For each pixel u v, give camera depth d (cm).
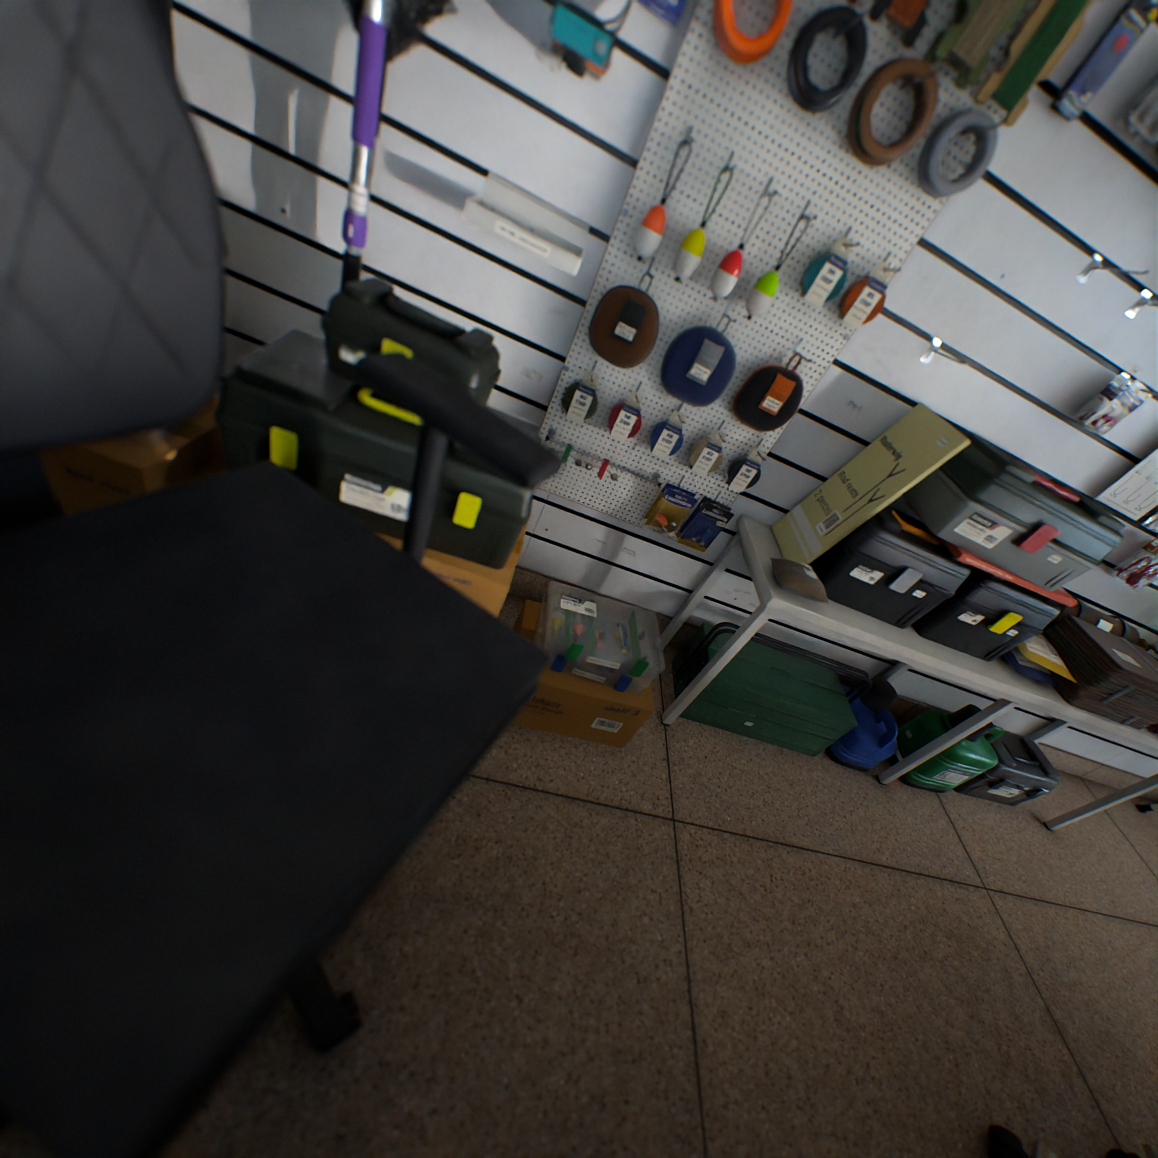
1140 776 208.4
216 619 46.0
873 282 86.4
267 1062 63.9
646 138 78.6
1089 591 139.2
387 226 86.5
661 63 73.2
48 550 44.1
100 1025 27.2
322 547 57.1
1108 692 121.4
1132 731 128.7
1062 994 123.8
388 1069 67.8
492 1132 67.6
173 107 40.2
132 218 41.4
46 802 32.6
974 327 95.7
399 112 77.0
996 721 180.5
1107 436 109.7
